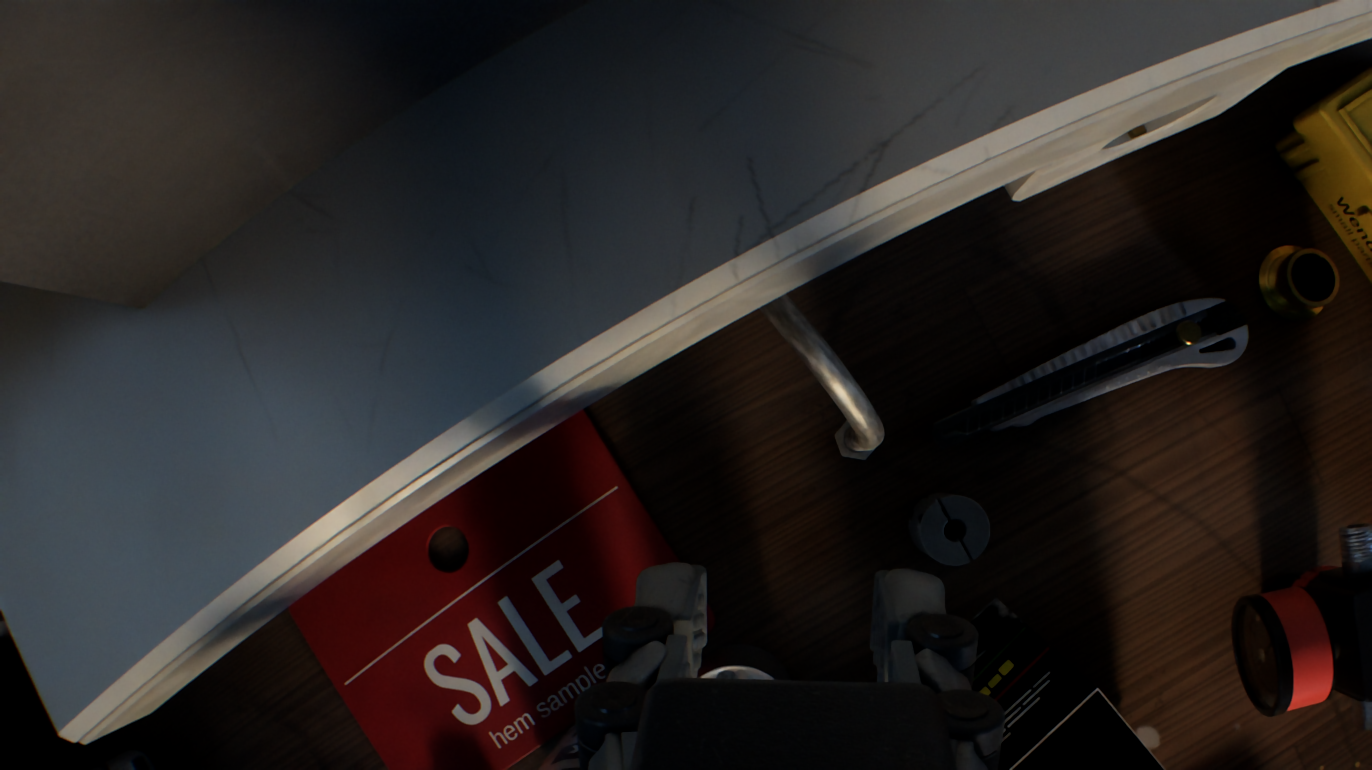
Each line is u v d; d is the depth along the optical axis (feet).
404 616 1.336
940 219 1.368
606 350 0.527
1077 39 0.527
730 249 0.521
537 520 1.345
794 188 0.521
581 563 1.363
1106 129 0.603
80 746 1.285
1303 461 1.493
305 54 0.364
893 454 1.410
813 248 0.544
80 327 0.463
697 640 0.670
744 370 1.364
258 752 1.338
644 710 0.369
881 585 0.713
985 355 1.406
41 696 0.493
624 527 1.364
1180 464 1.468
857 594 1.433
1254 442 1.478
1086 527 1.463
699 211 0.515
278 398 0.495
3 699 0.861
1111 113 0.555
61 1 0.213
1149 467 1.462
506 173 0.496
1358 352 1.480
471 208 0.496
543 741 1.392
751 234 0.521
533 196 0.501
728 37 0.501
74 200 0.328
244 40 0.321
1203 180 1.407
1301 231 1.439
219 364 0.485
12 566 0.477
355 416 0.504
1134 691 1.510
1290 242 1.439
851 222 0.537
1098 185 1.389
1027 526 1.451
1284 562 1.513
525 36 0.483
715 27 0.499
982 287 1.391
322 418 0.501
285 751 1.345
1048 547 1.460
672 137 0.506
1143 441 1.455
